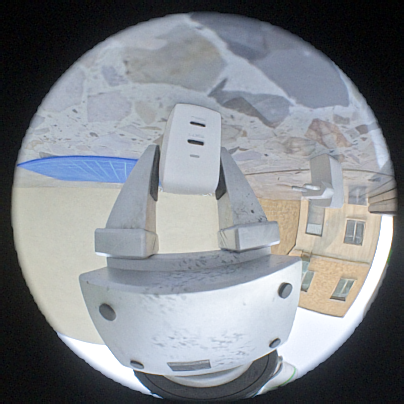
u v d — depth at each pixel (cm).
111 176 23.7
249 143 9.2
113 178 26.6
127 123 6.1
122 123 5.9
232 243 5.1
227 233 5.7
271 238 5.0
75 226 51.8
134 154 12.4
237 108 5.1
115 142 8.5
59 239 40.2
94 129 5.3
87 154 9.3
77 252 51.3
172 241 102.5
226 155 6.6
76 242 51.6
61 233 42.2
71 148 6.3
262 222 5.3
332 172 5.9
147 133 8.0
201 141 5.1
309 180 15.9
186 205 108.5
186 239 111.0
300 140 6.4
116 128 6.3
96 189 62.3
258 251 5.1
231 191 5.8
